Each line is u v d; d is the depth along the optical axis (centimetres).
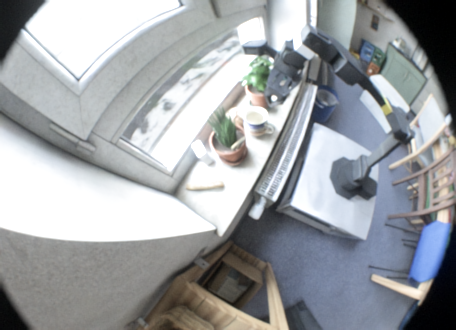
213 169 53.0
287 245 86.8
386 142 18.4
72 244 6.2
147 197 31.2
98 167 24.2
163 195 44.2
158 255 19.5
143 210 22.7
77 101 13.2
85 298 7.2
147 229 17.5
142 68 21.8
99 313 9.4
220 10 21.9
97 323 8.7
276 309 29.6
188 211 44.9
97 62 12.8
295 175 88.6
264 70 34.3
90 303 7.9
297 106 60.2
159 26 16.1
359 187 40.6
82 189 13.1
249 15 32.3
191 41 26.2
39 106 6.9
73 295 5.5
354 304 40.6
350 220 40.5
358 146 47.4
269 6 32.4
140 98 25.9
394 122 10.0
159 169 43.4
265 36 51.5
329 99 87.5
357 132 89.9
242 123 53.6
